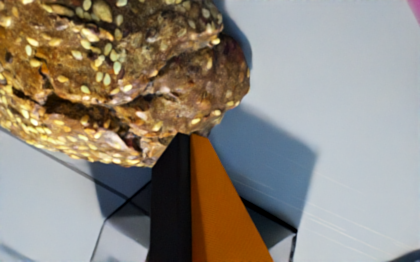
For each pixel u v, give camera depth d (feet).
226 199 0.342
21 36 1.006
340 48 1.051
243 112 1.182
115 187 1.393
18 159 1.389
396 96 1.095
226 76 1.062
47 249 1.601
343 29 1.026
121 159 1.127
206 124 1.121
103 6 0.978
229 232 0.327
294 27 1.041
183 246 0.323
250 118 1.189
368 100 1.111
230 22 1.057
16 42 1.010
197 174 0.345
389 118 1.129
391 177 1.223
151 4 0.988
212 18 1.006
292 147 1.218
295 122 1.175
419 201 1.252
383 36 1.022
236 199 0.345
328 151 1.208
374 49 1.041
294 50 1.070
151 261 0.343
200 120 1.085
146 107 1.040
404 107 1.107
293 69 1.097
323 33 1.038
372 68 1.066
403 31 1.009
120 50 0.992
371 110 1.125
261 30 1.056
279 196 1.316
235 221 0.334
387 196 1.259
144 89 1.028
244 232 0.332
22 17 0.992
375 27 1.013
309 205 1.318
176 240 0.325
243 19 1.048
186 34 0.998
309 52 1.068
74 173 1.386
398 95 1.093
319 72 1.091
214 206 0.335
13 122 1.112
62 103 1.040
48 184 1.428
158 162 0.374
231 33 1.071
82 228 1.515
